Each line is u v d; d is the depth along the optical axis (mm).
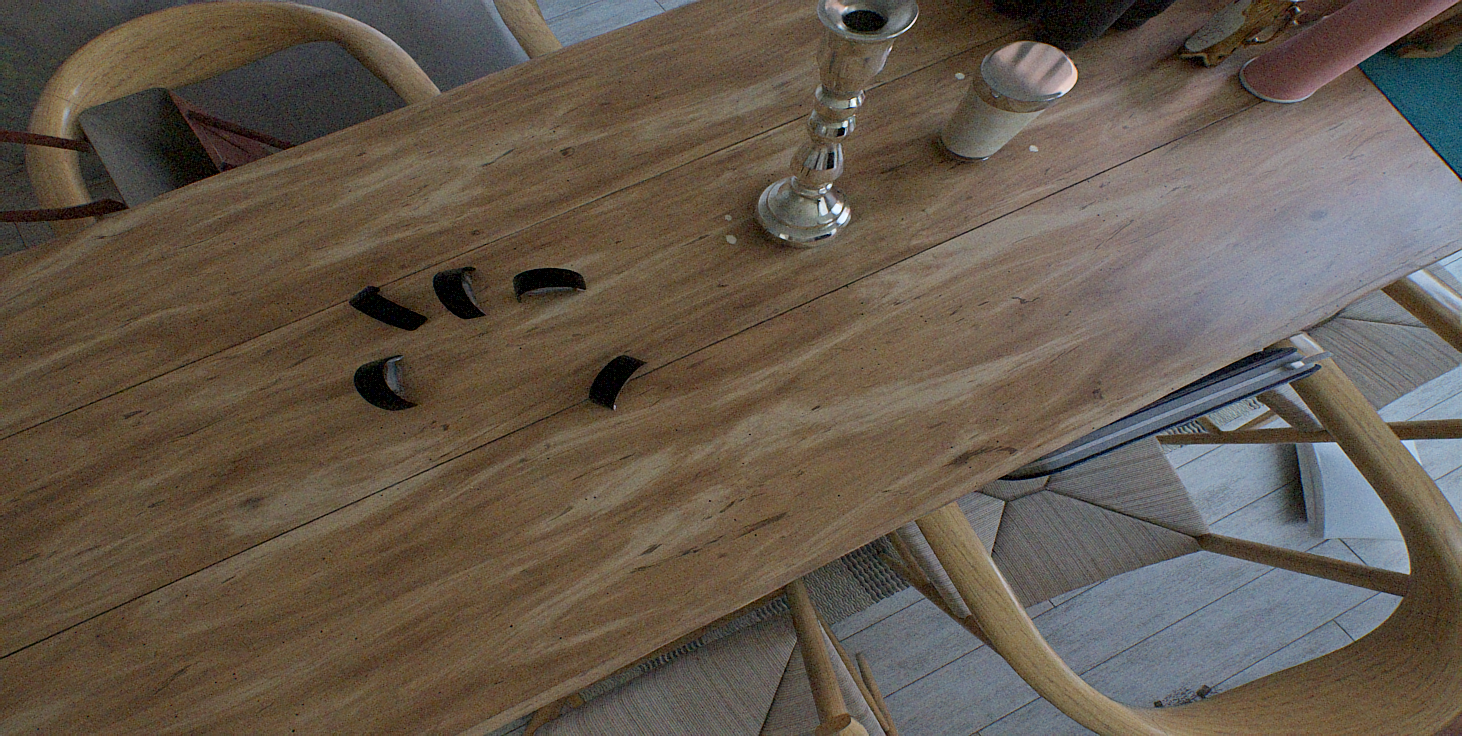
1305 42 415
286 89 779
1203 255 421
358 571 367
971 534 426
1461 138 444
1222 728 396
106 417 398
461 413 396
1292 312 407
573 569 366
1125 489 677
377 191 446
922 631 1032
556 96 468
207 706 347
